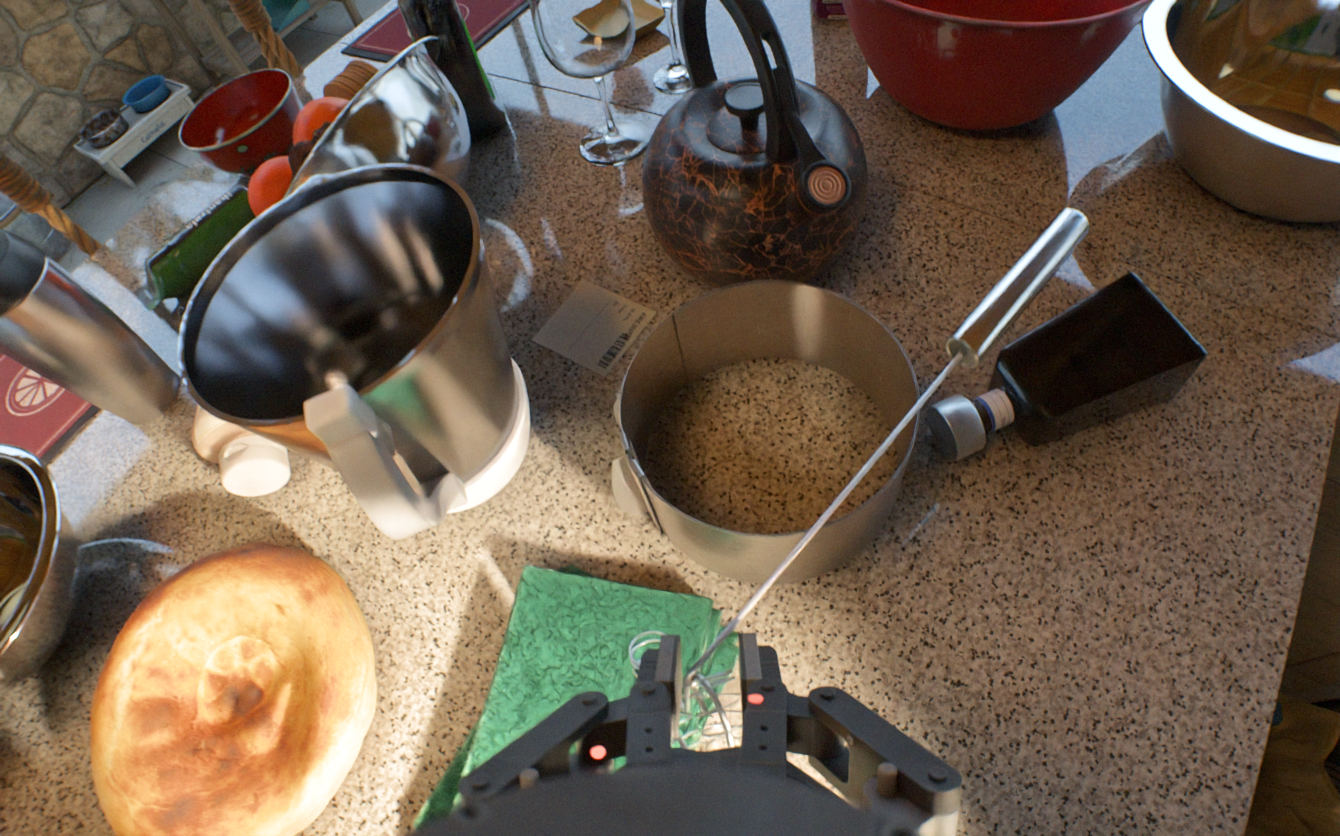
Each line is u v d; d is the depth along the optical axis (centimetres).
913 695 39.5
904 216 58.0
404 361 32.8
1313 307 47.6
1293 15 55.1
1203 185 53.3
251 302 42.0
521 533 48.8
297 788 38.5
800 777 17.2
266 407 41.4
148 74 262.1
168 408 60.6
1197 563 40.2
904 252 56.1
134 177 258.1
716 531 37.9
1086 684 38.0
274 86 77.8
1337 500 61.1
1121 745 36.0
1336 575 68.9
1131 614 39.5
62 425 61.5
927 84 55.2
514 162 69.6
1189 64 57.6
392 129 50.8
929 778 16.5
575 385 54.4
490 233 64.7
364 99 49.1
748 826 5.7
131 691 42.0
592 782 6.4
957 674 39.7
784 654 42.0
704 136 49.1
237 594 45.0
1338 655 79.4
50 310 48.3
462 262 45.1
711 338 49.6
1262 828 85.0
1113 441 45.2
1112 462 44.5
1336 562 67.4
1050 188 57.3
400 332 51.1
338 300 47.0
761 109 46.4
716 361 52.1
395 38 87.4
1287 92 57.7
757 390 51.7
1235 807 33.5
